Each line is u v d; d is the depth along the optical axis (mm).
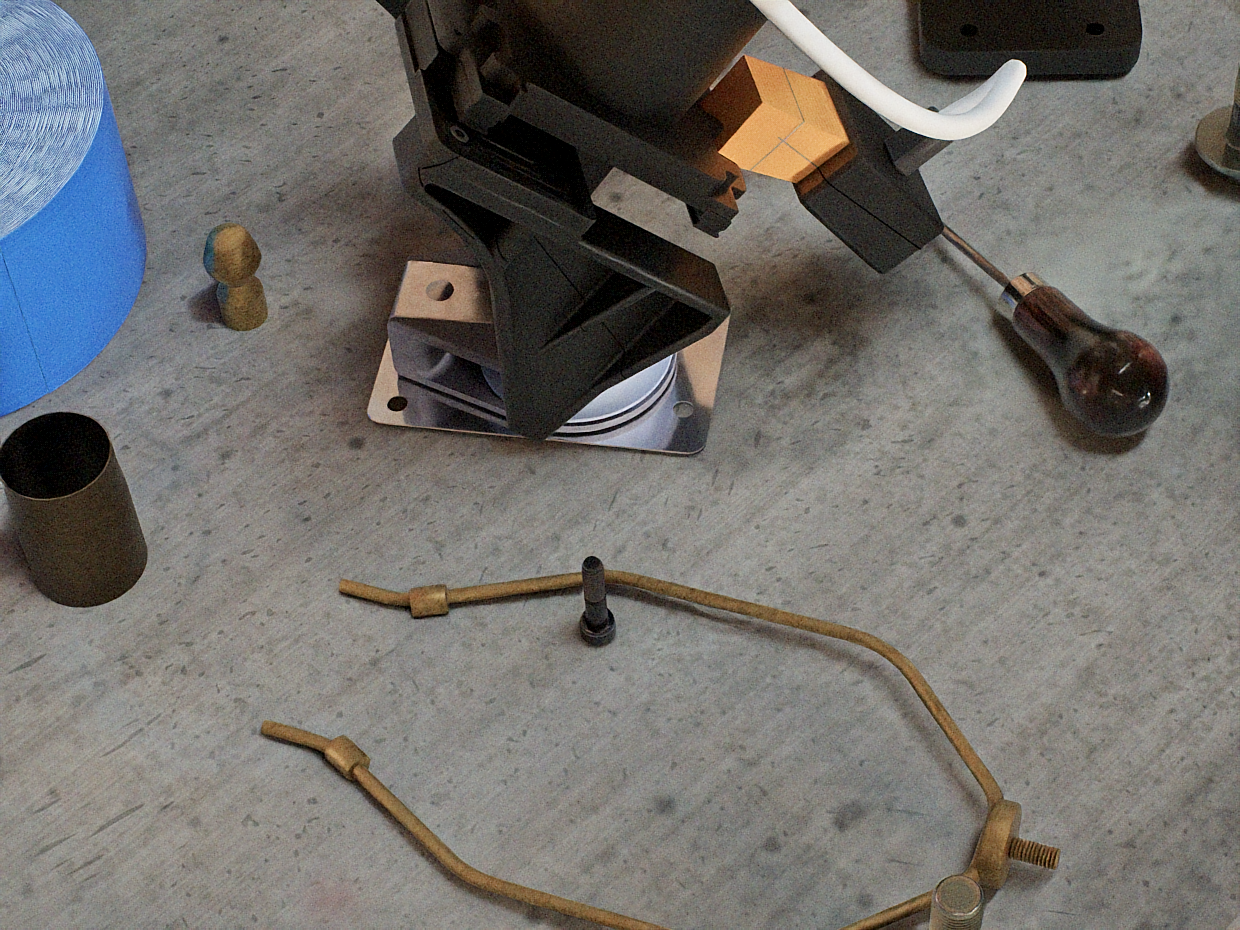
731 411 746
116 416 756
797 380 752
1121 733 671
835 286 775
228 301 767
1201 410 738
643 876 651
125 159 776
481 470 737
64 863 661
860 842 654
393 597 704
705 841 656
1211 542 708
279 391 759
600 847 657
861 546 713
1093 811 657
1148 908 638
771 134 696
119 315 775
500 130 654
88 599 710
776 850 654
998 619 695
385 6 698
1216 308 762
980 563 707
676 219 796
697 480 731
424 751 678
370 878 654
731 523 720
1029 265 776
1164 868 645
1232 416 736
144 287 788
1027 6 829
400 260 791
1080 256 777
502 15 653
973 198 796
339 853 659
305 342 771
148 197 813
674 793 666
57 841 666
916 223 718
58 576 702
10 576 721
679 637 697
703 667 690
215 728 685
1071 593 700
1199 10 845
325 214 805
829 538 715
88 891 656
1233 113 779
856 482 727
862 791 663
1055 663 686
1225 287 767
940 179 801
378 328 773
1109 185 796
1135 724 672
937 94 826
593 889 649
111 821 669
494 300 676
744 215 796
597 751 675
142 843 664
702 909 644
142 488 738
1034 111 818
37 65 756
